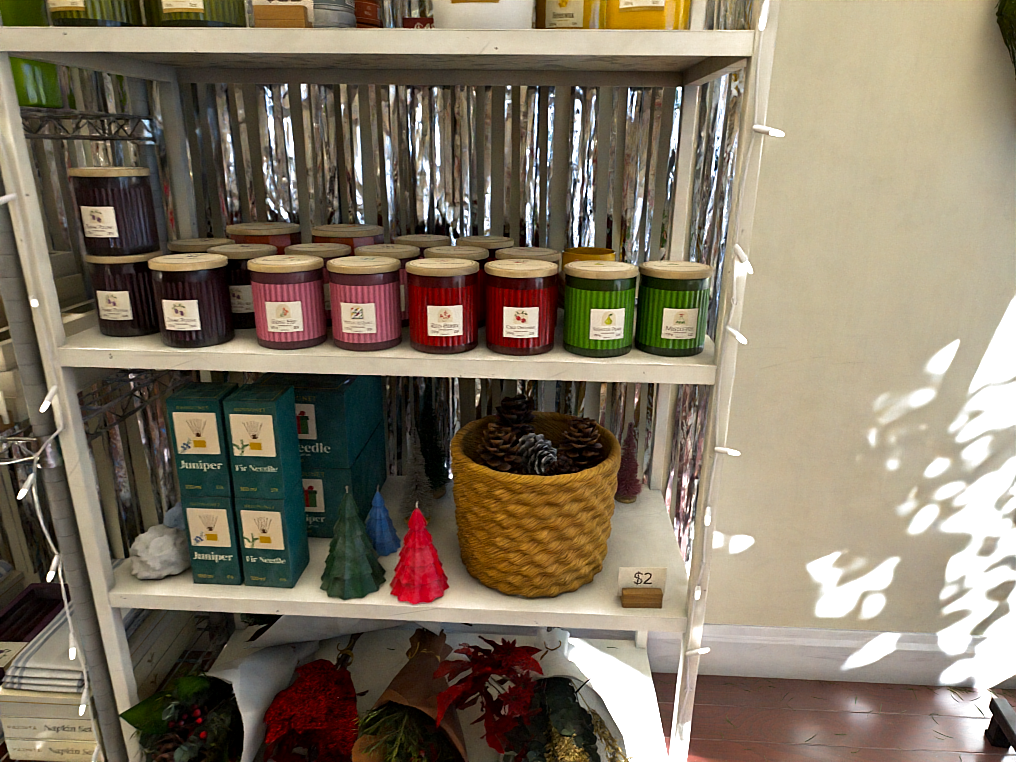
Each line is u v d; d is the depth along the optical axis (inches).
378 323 30.50
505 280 29.41
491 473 32.66
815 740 47.22
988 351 44.37
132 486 50.94
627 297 29.75
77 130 41.20
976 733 47.96
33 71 33.60
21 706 38.72
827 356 45.04
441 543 39.61
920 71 39.41
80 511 33.39
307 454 38.30
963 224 41.96
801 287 43.69
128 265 31.63
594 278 29.10
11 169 28.27
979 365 44.70
